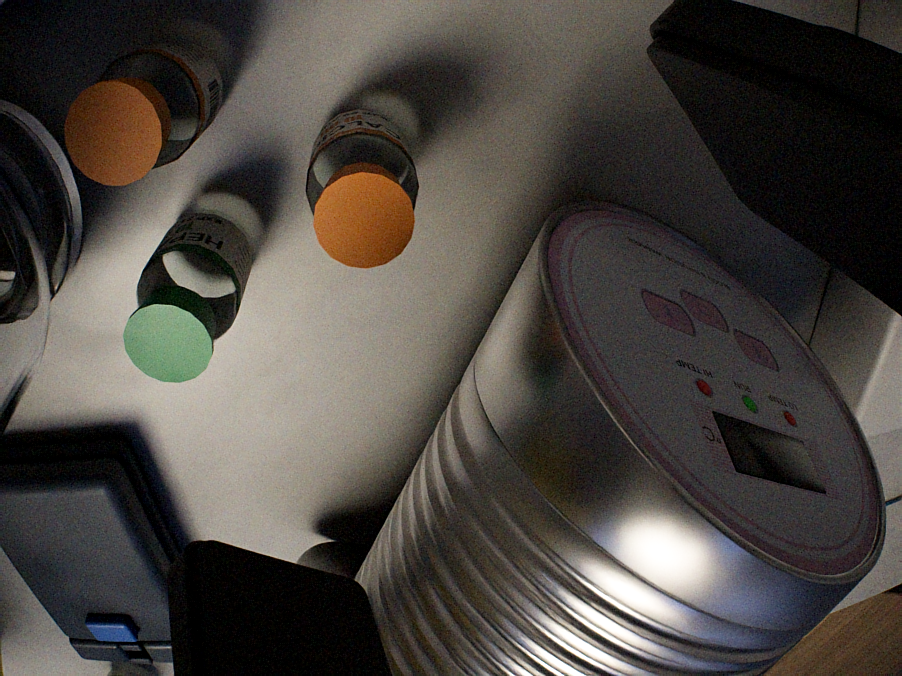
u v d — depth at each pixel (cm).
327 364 17.1
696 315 13.5
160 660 20.2
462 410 12.5
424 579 12.5
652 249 14.8
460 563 11.4
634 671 9.9
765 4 13.5
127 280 14.6
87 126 8.5
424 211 15.1
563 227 13.1
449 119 14.0
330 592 8.6
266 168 13.9
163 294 10.9
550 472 9.9
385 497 20.2
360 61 12.9
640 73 14.1
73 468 15.6
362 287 16.0
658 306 12.8
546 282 10.9
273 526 20.2
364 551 20.9
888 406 17.4
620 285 12.5
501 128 14.3
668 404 10.4
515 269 16.5
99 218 13.6
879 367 16.4
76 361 15.6
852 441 13.5
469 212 15.4
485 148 14.5
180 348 11.0
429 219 15.3
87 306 14.8
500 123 14.3
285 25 12.2
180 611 6.8
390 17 12.5
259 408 17.5
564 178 15.3
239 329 16.0
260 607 7.4
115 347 15.6
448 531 12.0
